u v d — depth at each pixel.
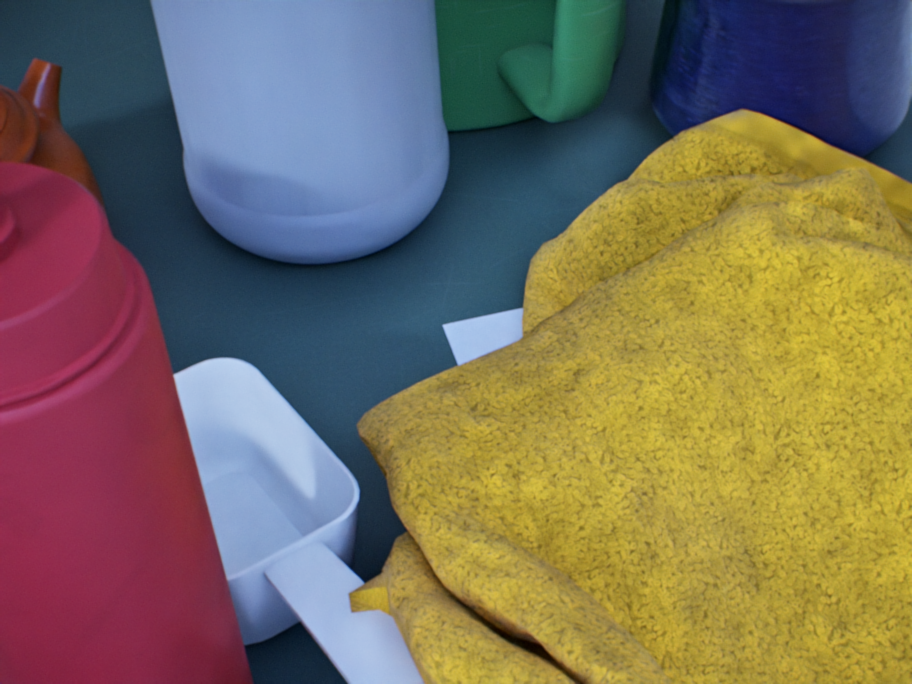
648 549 0.379
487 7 0.525
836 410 0.408
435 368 0.479
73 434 0.261
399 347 0.486
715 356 0.403
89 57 0.597
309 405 0.469
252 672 0.404
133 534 0.286
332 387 0.474
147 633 0.305
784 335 0.413
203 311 0.499
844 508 0.403
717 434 0.396
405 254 0.516
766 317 0.413
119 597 0.294
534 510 0.375
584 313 0.417
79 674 0.306
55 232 0.259
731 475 0.398
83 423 0.261
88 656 0.302
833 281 0.409
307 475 0.422
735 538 0.395
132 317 0.267
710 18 0.497
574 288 0.479
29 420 0.254
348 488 0.401
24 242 0.258
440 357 0.482
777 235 0.412
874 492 0.404
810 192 0.453
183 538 0.301
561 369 0.402
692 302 0.411
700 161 0.503
